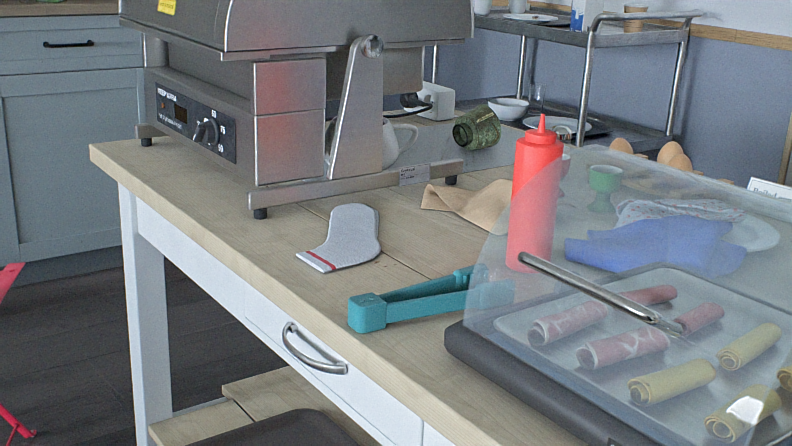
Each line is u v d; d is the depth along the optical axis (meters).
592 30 2.494
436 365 0.797
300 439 1.592
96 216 2.772
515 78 3.548
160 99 1.393
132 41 2.670
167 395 1.632
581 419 0.668
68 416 2.059
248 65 1.183
